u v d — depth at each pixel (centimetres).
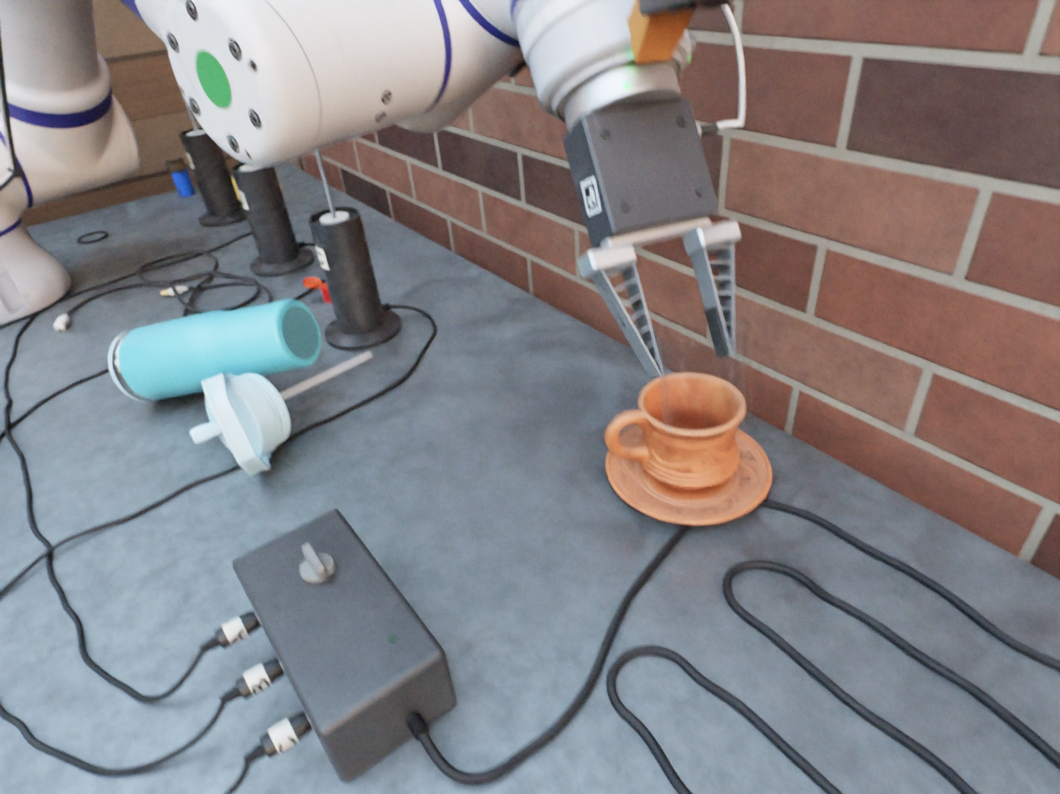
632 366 77.3
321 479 65.8
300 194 137.6
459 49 44.8
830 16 51.0
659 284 78.1
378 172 128.9
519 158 90.2
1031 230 46.2
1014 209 46.5
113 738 46.0
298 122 37.6
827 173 56.2
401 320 90.7
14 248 98.8
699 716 43.9
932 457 59.1
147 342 72.7
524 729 44.1
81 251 121.0
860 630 48.0
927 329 54.7
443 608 52.3
